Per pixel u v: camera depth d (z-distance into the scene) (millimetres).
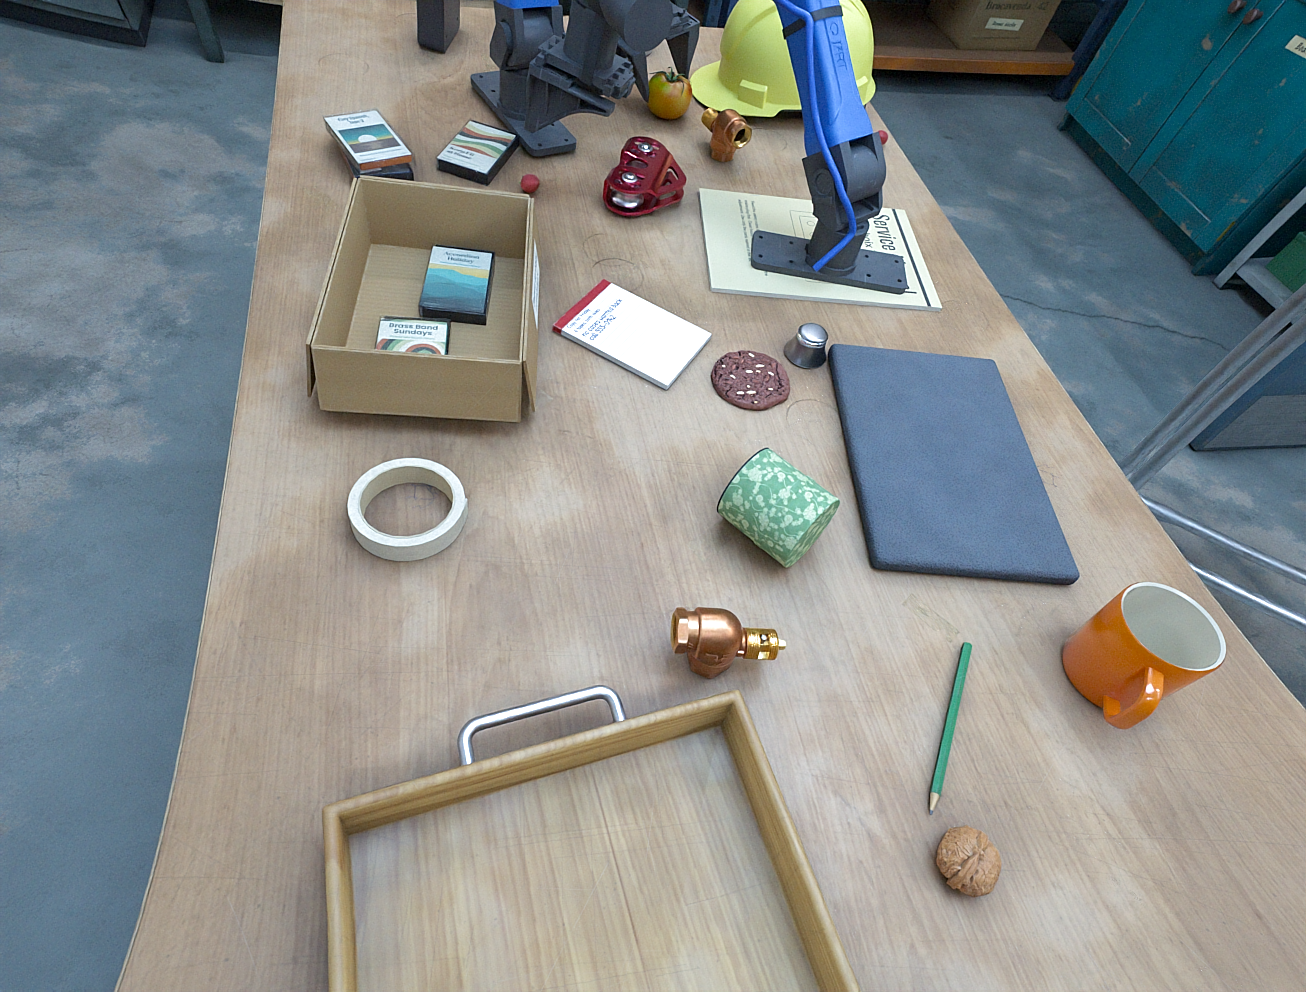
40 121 2237
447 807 568
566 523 741
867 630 721
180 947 512
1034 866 618
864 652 707
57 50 2438
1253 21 2529
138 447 1662
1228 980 600
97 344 1810
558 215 1036
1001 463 852
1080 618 767
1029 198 2865
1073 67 3288
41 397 1702
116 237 2024
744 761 599
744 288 994
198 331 1879
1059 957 584
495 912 534
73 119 2269
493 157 1065
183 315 1902
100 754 1307
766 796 570
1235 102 2562
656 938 539
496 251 953
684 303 968
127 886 1212
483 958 518
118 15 2429
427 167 1053
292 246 917
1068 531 834
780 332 962
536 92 945
